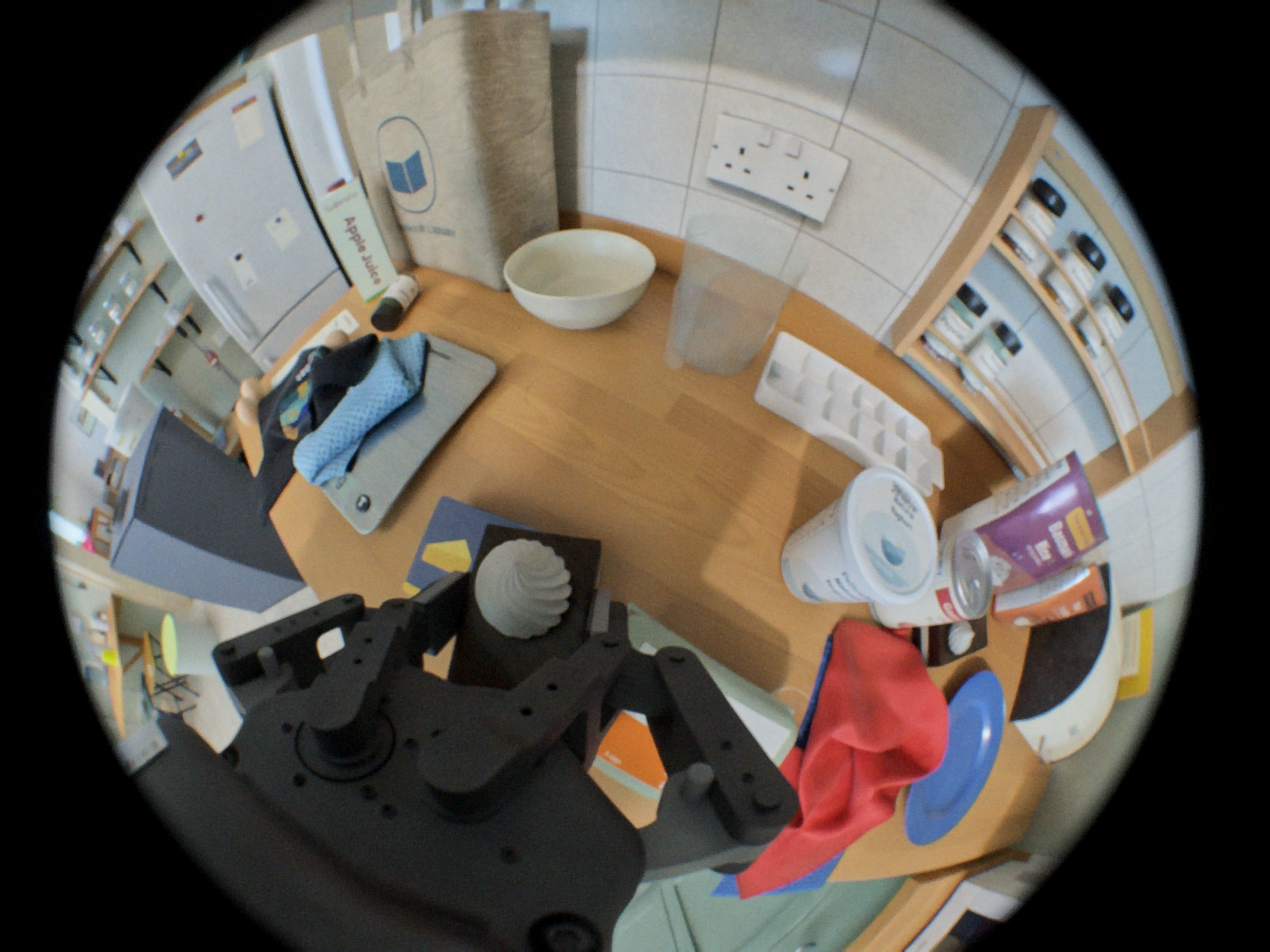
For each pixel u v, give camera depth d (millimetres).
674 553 265
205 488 491
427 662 213
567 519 271
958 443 324
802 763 175
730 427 317
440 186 251
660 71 164
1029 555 154
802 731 203
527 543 116
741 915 261
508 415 308
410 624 80
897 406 322
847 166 167
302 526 243
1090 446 122
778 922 184
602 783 185
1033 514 141
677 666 76
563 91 216
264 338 704
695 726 54
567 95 222
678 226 358
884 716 183
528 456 291
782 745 147
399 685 52
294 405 270
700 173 276
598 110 236
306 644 55
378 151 209
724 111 189
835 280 302
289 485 259
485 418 305
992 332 193
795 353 360
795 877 128
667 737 70
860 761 166
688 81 168
